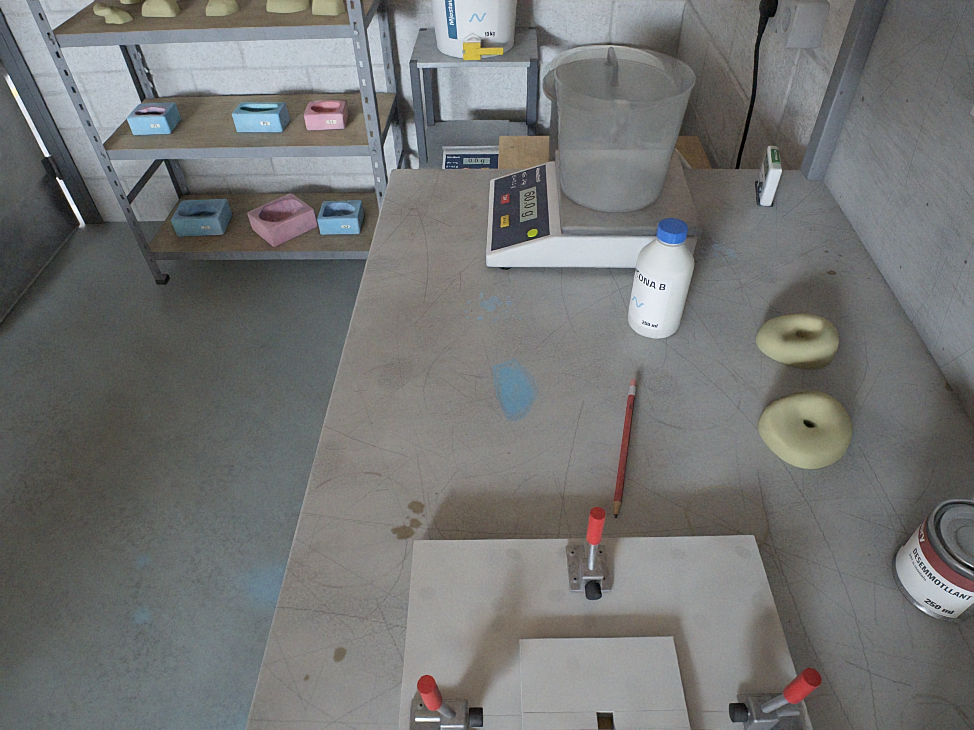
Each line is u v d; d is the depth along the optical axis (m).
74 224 2.554
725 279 0.847
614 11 1.996
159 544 1.594
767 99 1.328
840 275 0.848
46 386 1.978
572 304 0.818
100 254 2.458
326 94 2.180
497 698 0.483
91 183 2.486
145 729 1.297
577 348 0.764
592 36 2.049
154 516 1.650
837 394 0.705
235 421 1.865
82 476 1.740
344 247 2.208
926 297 0.750
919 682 0.495
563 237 0.822
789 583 0.556
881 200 0.845
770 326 0.753
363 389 0.726
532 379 0.731
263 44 2.099
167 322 2.173
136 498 1.689
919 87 0.760
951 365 0.705
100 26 1.740
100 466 1.763
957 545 0.505
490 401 0.709
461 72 2.146
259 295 2.260
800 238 0.907
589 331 0.783
